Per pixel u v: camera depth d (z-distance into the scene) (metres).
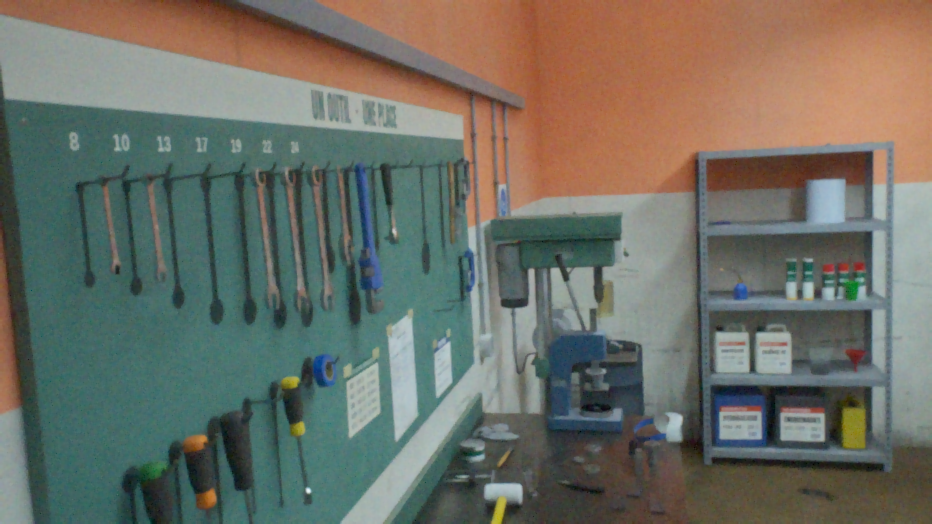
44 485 0.918
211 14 1.326
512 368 4.044
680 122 5.122
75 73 0.977
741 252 5.138
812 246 5.044
